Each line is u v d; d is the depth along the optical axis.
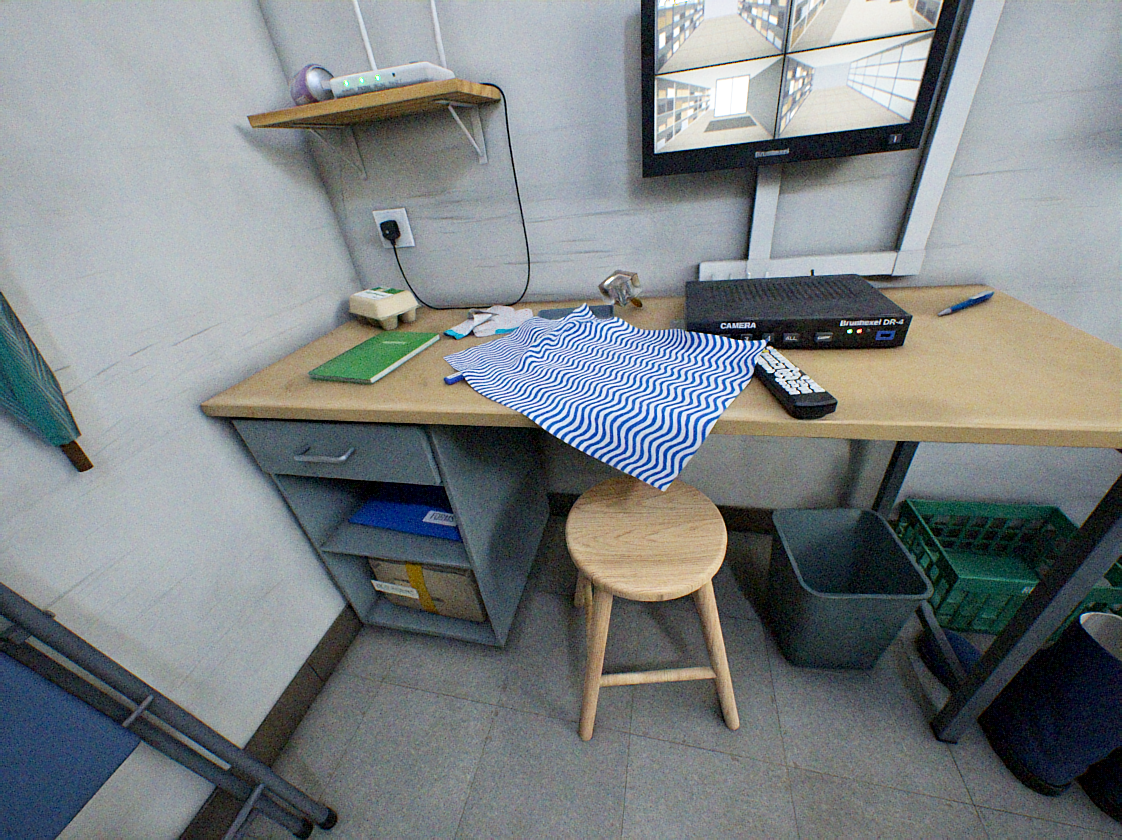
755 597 1.116
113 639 0.648
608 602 0.742
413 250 1.049
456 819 0.803
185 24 0.718
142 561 0.681
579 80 0.795
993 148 0.721
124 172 0.645
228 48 0.788
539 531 1.309
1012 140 0.711
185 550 0.742
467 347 0.831
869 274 0.843
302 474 0.816
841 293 0.713
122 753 0.547
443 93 0.683
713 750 0.850
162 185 0.693
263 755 0.889
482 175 0.921
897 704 0.882
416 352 0.826
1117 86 0.653
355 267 1.110
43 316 0.567
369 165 0.962
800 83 0.674
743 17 0.648
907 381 0.558
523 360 0.716
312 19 0.835
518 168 0.898
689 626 1.070
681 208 0.872
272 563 0.906
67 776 0.502
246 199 0.829
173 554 0.724
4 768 0.462
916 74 0.641
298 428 0.746
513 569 1.096
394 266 1.084
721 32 0.663
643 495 0.847
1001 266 0.807
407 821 0.808
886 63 0.641
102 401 0.628
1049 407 0.480
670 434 0.551
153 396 0.689
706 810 0.776
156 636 0.703
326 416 0.686
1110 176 0.708
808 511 0.972
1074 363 0.551
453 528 0.974
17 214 0.542
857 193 0.795
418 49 0.824
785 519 0.991
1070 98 0.671
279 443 0.780
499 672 1.024
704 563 0.695
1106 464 0.962
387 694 1.009
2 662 0.471
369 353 0.828
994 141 0.716
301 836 0.780
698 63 0.688
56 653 0.588
